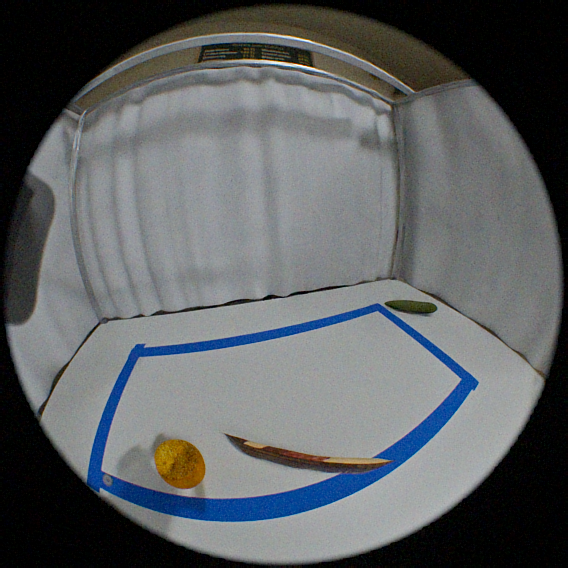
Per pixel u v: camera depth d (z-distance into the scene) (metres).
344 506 0.071
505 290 0.210
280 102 0.332
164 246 0.419
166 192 0.366
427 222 0.470
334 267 0.600
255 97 0.313
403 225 0.573
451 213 0.376
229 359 0.318
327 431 0.178
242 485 0.106
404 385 0.222
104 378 0.207
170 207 0.386
